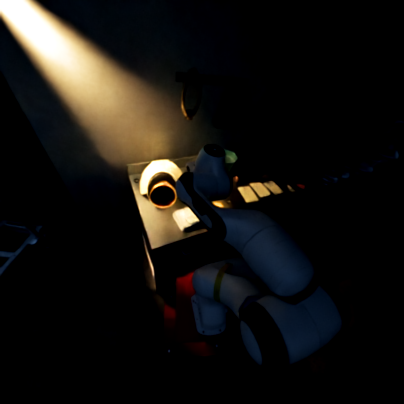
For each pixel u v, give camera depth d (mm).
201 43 809
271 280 306
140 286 1489
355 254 2159
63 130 820
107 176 1095
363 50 1259
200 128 1137
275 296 335
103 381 1096
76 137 864
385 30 1215
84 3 588
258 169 1464
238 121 1142
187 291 896
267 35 908
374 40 1236
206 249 1187
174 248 956
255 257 333
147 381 1131
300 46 1029
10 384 1023
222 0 733
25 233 1440
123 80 783
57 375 1078
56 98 729
